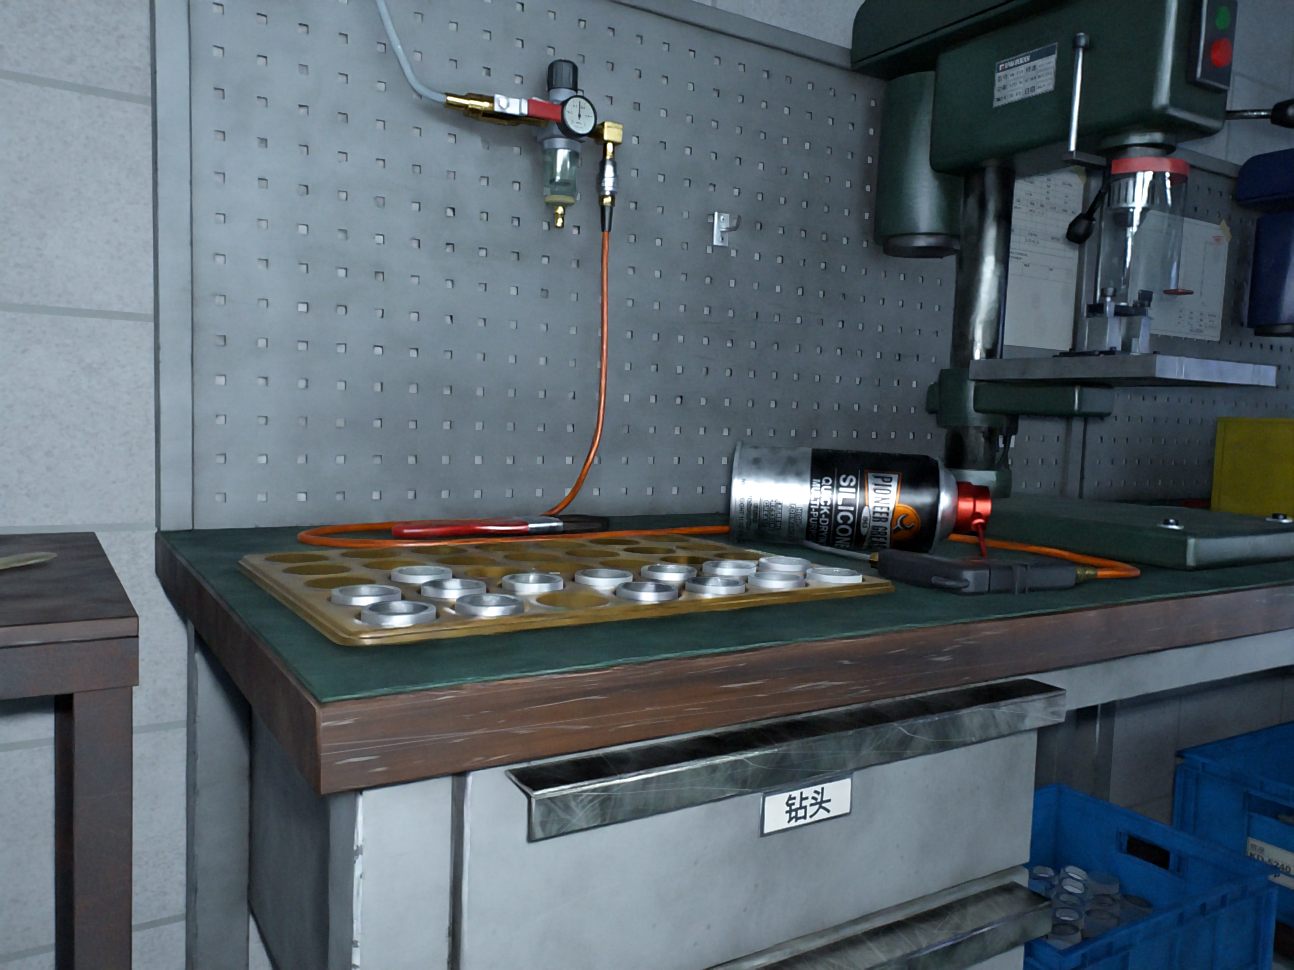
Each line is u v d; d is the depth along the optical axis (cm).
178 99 90.0
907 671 62.6
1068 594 76.0
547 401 113.7
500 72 107.2
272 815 86.8
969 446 123.5
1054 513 104.5
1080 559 93.4
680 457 124.2
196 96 91.9
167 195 90.2
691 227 122.1
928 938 64.8
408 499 105.9
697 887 57.6
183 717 99.1
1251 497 149.9
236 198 94.4
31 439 90.2
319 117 97.7
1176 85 99.6
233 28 93.0
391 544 86.3
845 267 136.3
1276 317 180.7
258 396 96.9
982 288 121.9
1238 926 121.3
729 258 125.5
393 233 102.6
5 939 92.8
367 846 47.3
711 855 58.0
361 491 103.1
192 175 92.2
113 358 93.1
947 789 68.7
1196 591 80.1
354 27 98.8
